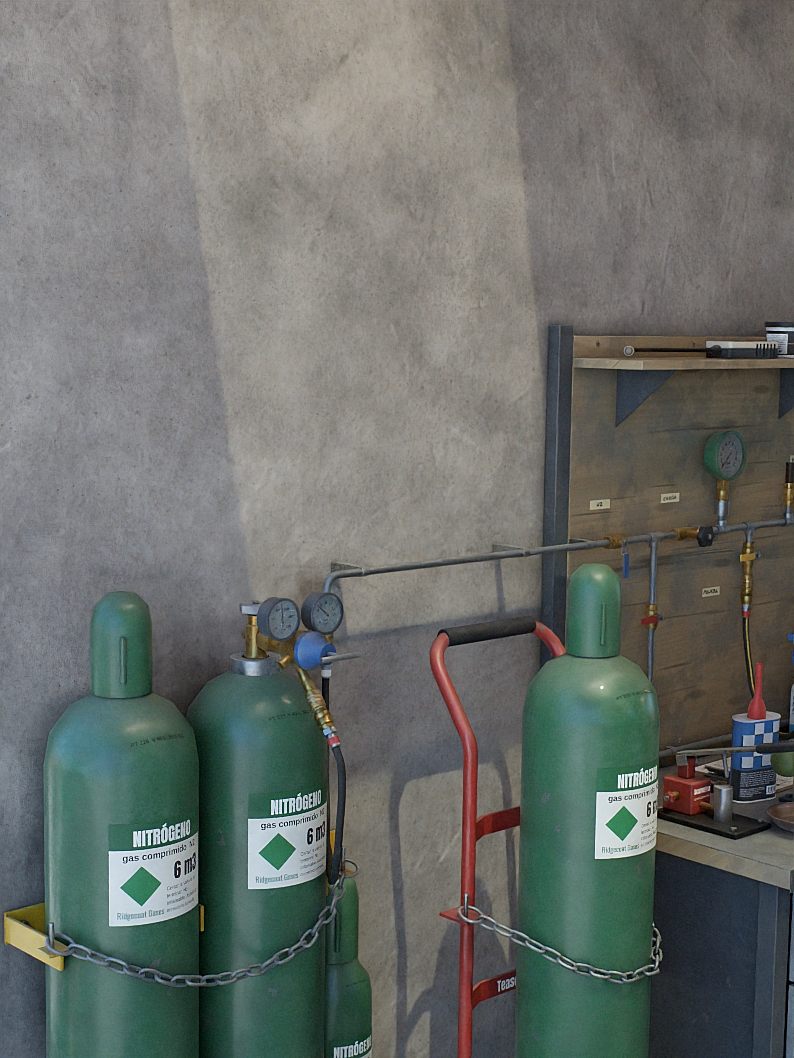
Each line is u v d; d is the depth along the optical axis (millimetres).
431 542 3115
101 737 2445
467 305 3117
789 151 3734
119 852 2445
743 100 3607
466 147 3076
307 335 2870
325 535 2941
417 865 3173
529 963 2859
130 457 2655
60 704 2614
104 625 2480
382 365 2991
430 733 3162
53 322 2540
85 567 2620
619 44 3326
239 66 2721
